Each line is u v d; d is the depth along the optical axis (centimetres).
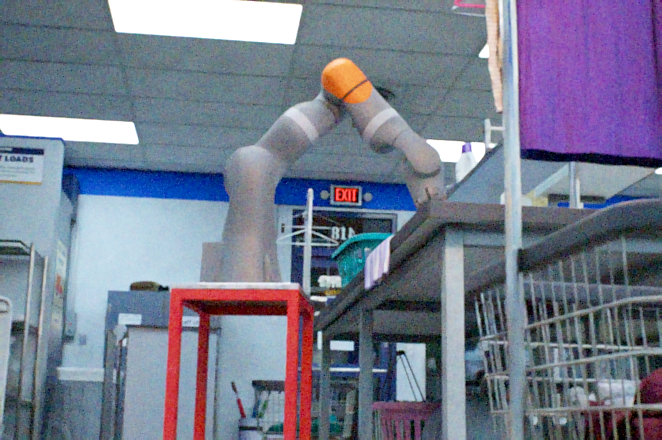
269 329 903.7
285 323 906.8
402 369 911.4
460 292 195.0
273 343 901.4
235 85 687.4
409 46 610.5
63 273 639.0
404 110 732.9
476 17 565.5
